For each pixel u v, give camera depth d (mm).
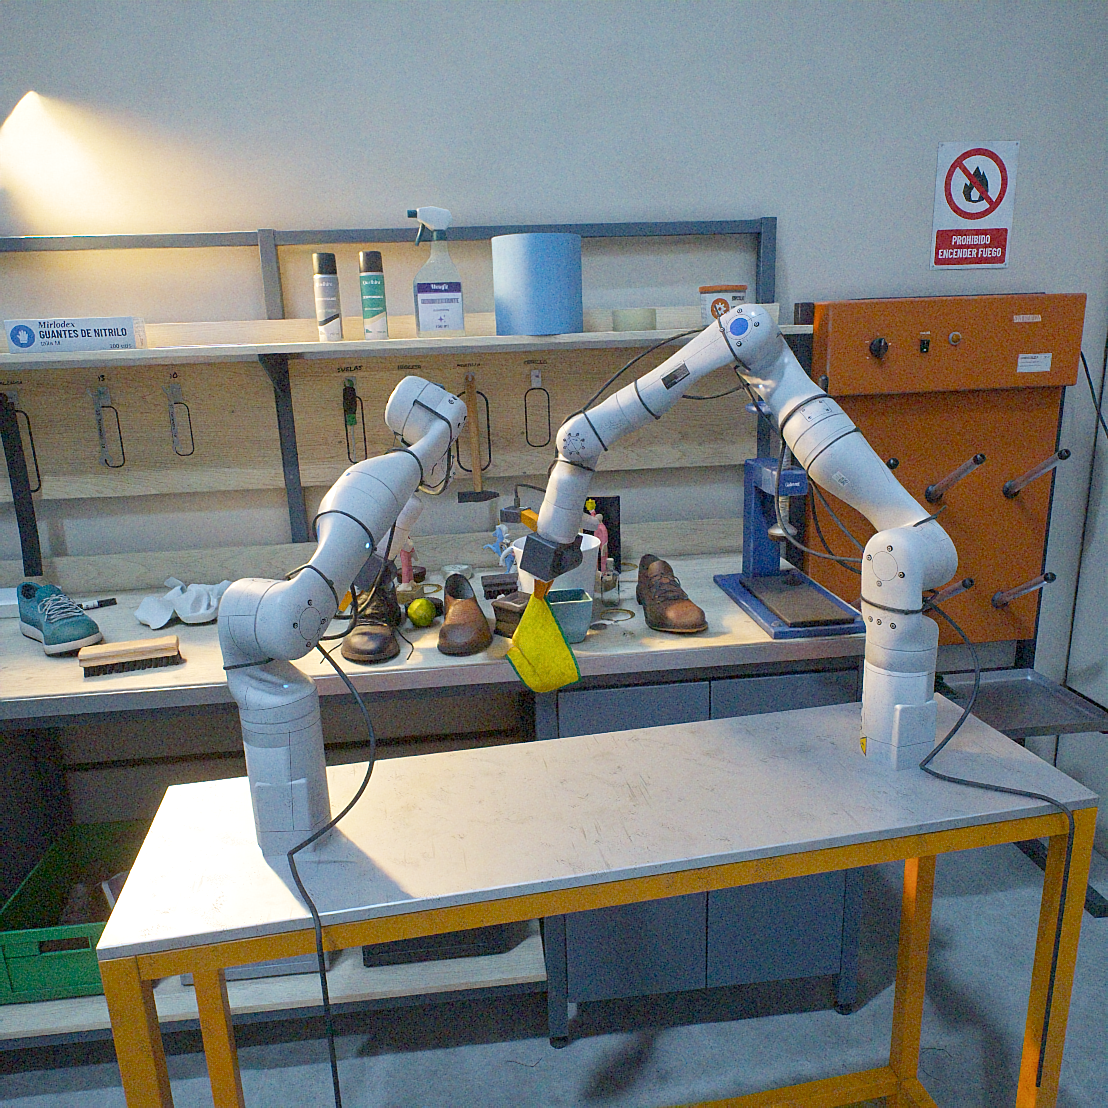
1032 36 2090
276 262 1991
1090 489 2402
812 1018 1915
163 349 1795
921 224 2173
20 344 1776
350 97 1961
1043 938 1192
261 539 2188
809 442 1240
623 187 2073
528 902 993
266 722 1008
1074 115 2148
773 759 1240
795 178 2112
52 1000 1779
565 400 2135
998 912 2231
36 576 2095
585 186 2064
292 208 2005
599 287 2125
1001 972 2029
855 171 2123
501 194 2047
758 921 1829
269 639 971
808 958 1867
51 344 1790
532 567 1529
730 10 2003
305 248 2030
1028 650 2418
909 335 2063
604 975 1820
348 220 2025
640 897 1021
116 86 1905
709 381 2163
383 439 2110
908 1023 1563
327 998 932
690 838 1058
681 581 2036
